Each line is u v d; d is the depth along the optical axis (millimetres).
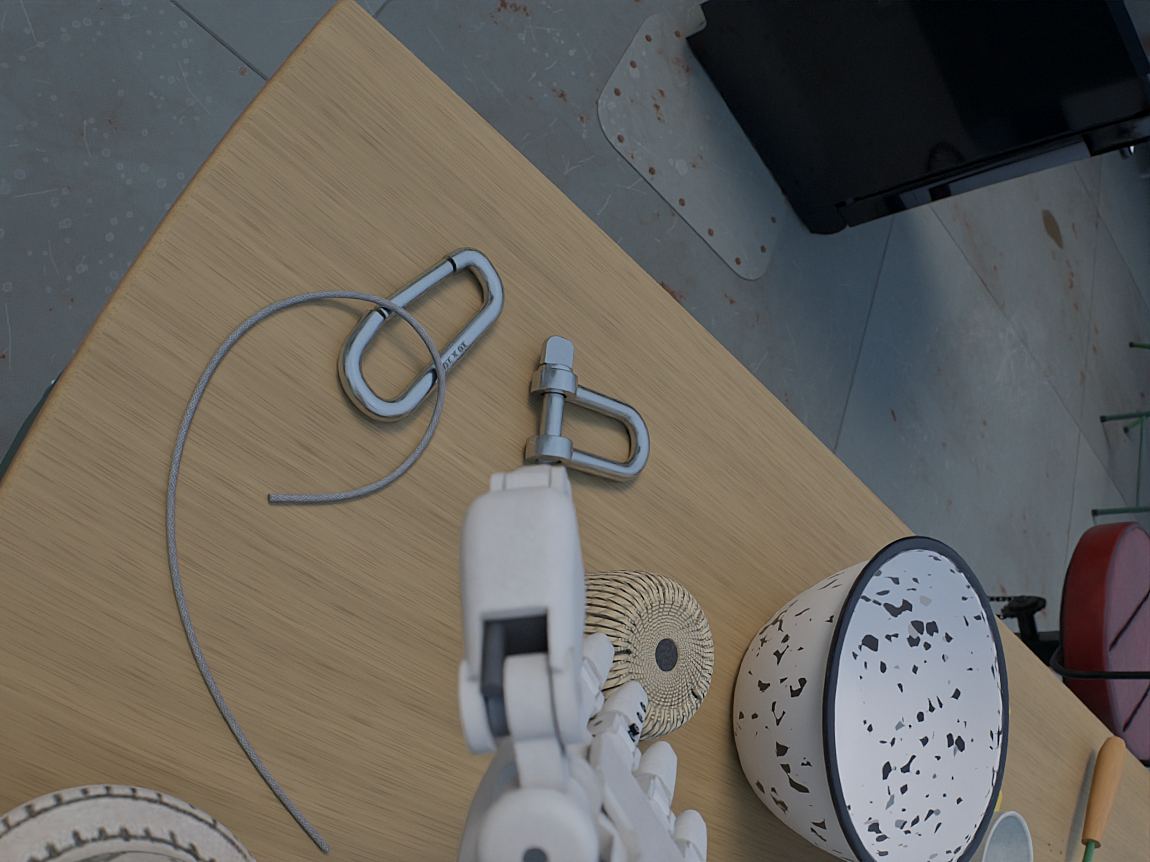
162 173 992
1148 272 4443
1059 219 3478
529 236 448
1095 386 3596
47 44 862
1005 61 1632
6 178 834
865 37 1687
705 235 1831
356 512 367
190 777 301
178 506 306
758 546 572
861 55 1720
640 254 1687
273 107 338
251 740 322
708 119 1862
